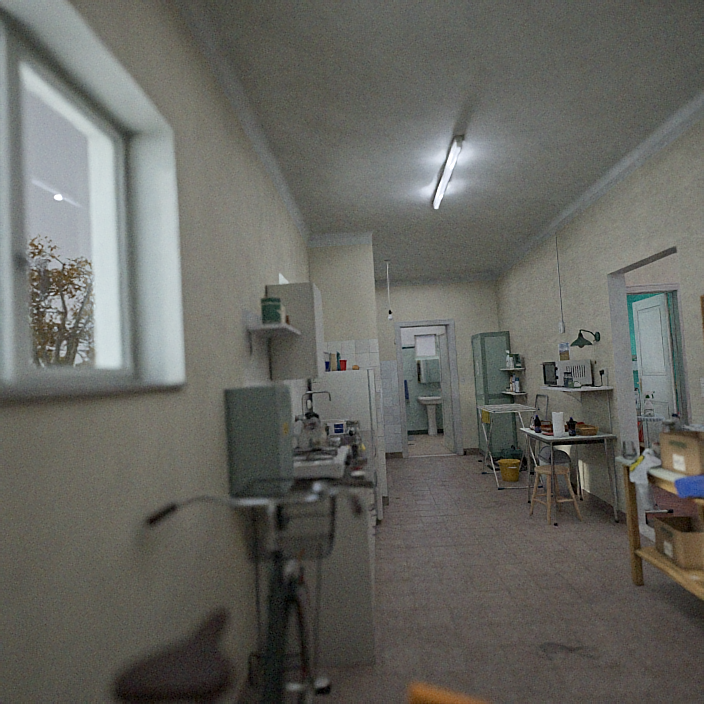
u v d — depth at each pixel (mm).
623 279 4134
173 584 1462
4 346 1080
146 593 1297
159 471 1416
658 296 5687
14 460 859
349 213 4593
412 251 6203
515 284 6771
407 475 6482
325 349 5184
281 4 1976
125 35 1371
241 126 2639
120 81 1393
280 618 1439
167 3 1695
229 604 1961
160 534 1398
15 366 1089
